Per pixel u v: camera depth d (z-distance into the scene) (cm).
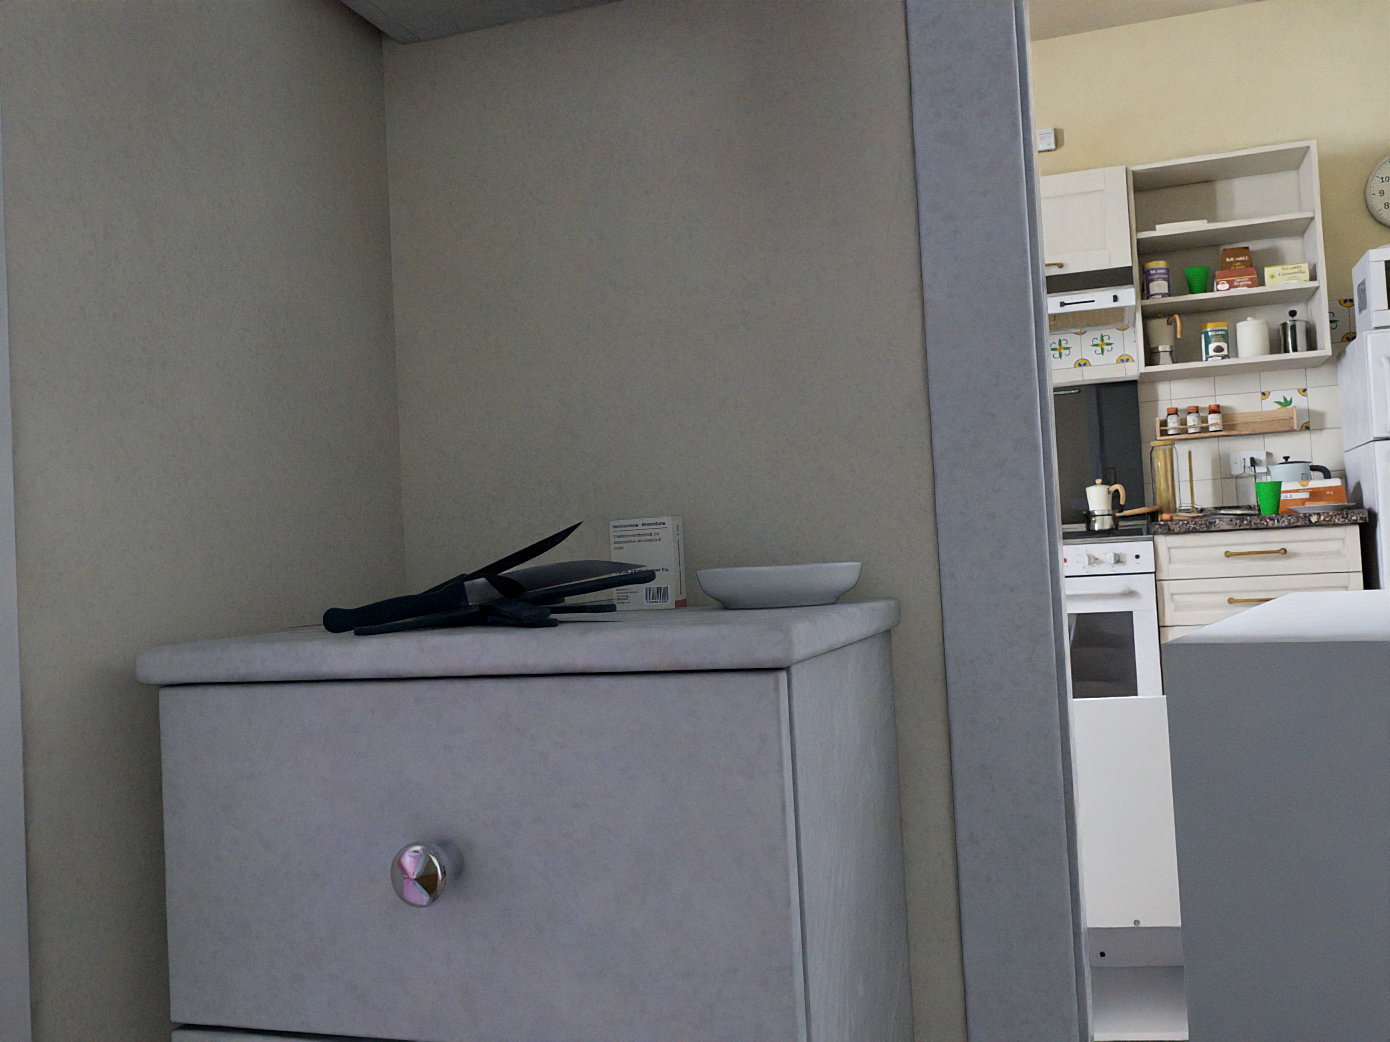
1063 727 81.5
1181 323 440.7
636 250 91.4
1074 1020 80.0
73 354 67.0
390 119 98.1
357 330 92.7
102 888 66.6
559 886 59.8
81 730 66.0
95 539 67.7
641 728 58.7
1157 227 438.3
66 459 66.1
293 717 64.7
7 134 63.8
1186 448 460.3
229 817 65.8
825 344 86.9
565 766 59.8
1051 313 432.4
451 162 96.3
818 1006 59.3
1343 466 444.0
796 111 87.8
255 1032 65.6
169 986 66.8
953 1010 83.4
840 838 66.0
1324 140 448.0
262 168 83.3
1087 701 196.8
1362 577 389.5
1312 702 76.9
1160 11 459.4
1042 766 80.8
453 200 96.2
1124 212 437.1
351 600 89.9
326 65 91.1
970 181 82.9
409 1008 62.2
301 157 87.5
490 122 95.3
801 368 87.4
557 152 93.5
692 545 89.7
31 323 64.5
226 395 78.5
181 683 68.7
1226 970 79.3
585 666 58.8
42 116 66.0
